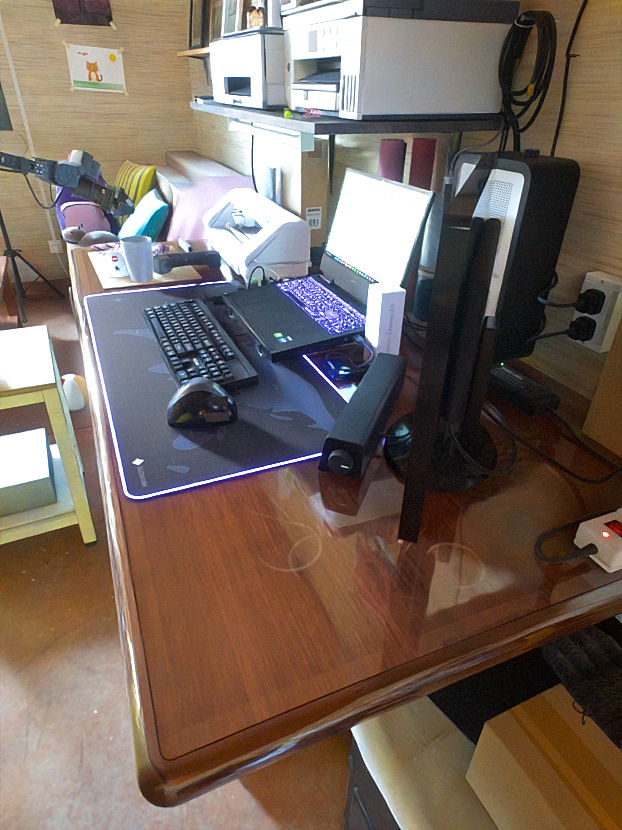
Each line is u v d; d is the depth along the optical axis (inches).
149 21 124.64
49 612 57.59
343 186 50.53
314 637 21.36
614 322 36.55
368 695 19.55
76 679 51.29
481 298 21.05
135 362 41.70
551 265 38.95
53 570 62.45
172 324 46.29
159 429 33.68
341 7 36.96
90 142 131.20
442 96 39.26
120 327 47.59
